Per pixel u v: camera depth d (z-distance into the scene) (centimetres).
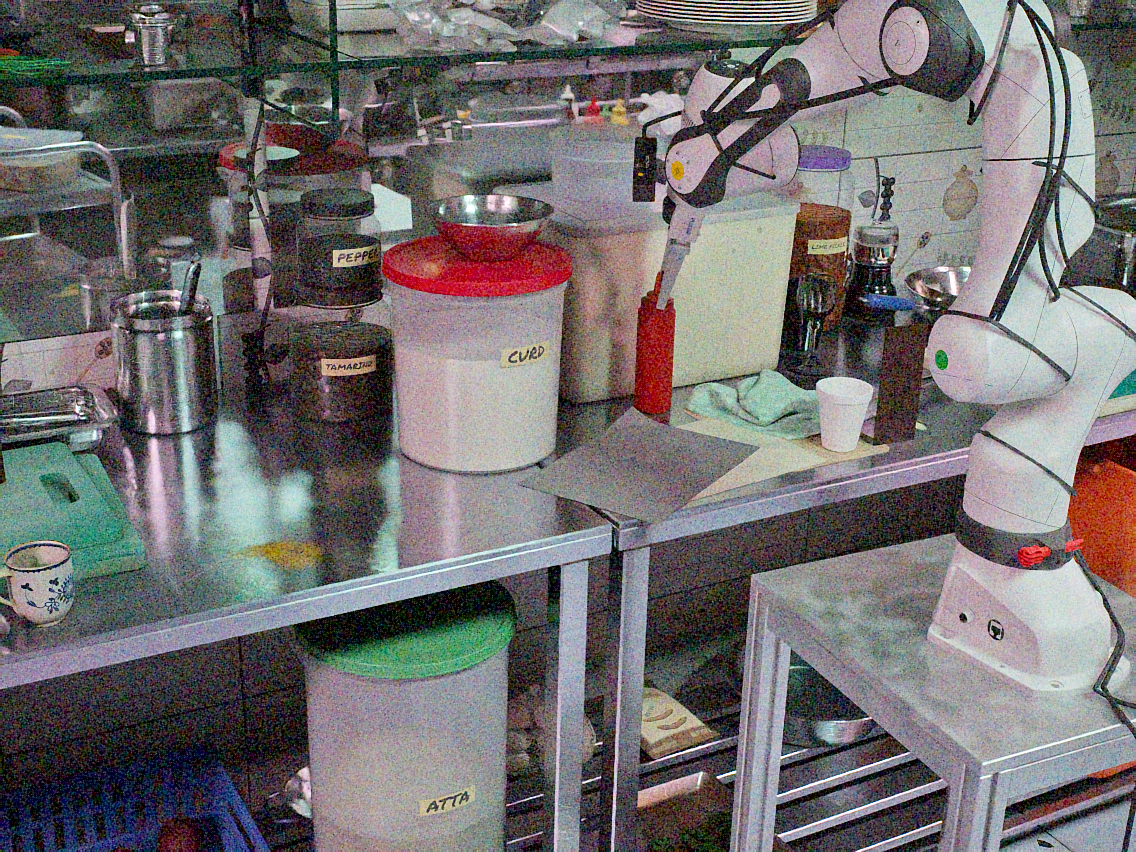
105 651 158.9
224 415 216.6
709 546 287.7
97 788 232.5
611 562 194.4
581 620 191.1
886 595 175.2
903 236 284.3
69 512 177.3
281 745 256.6
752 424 216.7
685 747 266.2
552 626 192.1
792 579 178.4
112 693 237.9
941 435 215.8
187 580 169.6
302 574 171.6
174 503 188.5
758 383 219.2
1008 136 149.1
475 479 197.6
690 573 287.7
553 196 228.5
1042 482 156.8
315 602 169.2
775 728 184.6
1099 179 304.3
